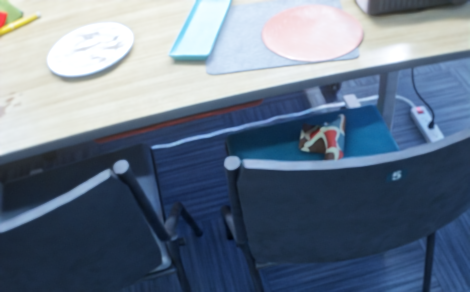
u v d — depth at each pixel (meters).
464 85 2.044
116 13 1.157
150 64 1.020
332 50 1.004
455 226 1.629
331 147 1.160
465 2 1.063
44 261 0.706
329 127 1.169
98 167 1.226
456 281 1.511
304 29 1.054
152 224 0.827
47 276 0.738
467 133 0.680
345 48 1.007
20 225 0.627
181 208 1.168
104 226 0.720
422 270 1.540
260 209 0.737
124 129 0.936
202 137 1.926
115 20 1.138
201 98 0.944
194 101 0.940
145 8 1.160
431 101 1.990
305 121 1.281
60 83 1.005
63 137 0.907
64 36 1.084
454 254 1.567
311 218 0.753
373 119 1.275
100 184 0.662
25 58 1.075
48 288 0.765
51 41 1.107
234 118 1.979
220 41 1.049
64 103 0.964
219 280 1.555
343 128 1.211
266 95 0.968
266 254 0.858
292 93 2.051
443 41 1.022
